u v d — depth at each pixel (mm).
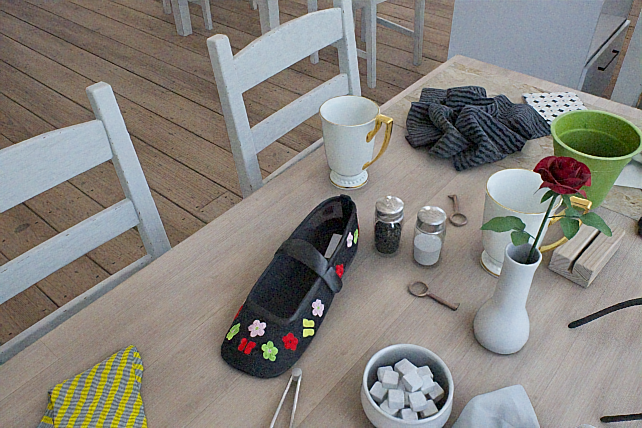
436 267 716
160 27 3243
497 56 2036
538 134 938
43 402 580
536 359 609
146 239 937
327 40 1127
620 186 835
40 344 636
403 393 525
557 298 673
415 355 566
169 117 2467
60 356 623
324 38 1119
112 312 670
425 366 558
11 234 1898
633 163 875
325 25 1109
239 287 697
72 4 3563
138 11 3461
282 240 760
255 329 608
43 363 616
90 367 611
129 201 889
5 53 3015
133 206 897
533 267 541
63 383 584
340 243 674
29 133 2389
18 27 3290
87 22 3326
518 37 1949
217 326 651
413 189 840
